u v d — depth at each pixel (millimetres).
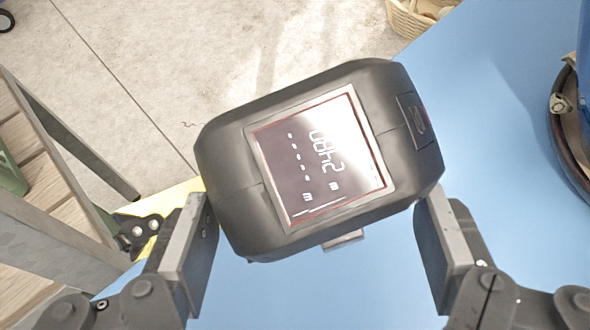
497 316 88
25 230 322
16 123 576
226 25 1460
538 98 312
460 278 103
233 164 109
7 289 457
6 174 475
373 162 110
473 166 292
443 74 334
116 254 484
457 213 123
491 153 295
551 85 317
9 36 1579
